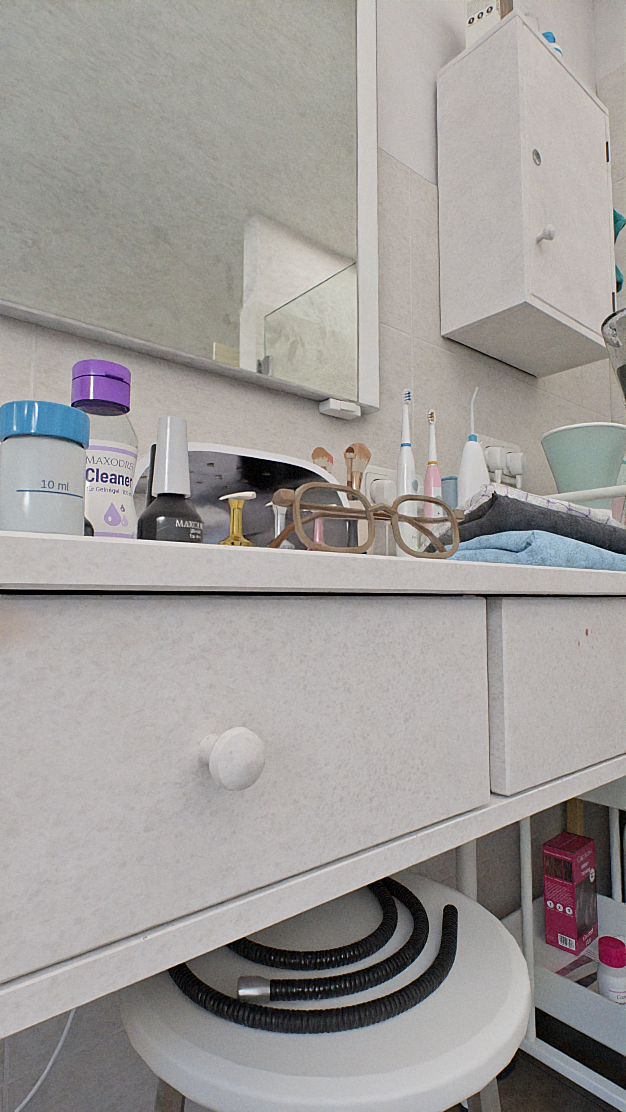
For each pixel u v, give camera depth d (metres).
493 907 1.084
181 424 0.288
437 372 1.073
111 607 0.244
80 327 0.642
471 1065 0.369
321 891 0.304
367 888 0.586
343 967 0.462
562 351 1.150
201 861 0.263
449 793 0.372
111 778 0.240
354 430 0.932
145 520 0.276
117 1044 0.647
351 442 0.926
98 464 0.358
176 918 0.256
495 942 0.493
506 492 0.623
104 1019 0.640
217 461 0.503
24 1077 0.589
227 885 0.270
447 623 0.381
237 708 0.279
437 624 0.375
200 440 0.757
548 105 1.044
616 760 0.517
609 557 0.548
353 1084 0.350
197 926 0.260
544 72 1.042
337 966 0.458
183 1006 0.416
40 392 0.637
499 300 0.992
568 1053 0.992
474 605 0.400
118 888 0.239
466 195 1.054
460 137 1.071
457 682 0.384
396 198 1.029
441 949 0.465
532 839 1.176
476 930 0.511
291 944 0.493
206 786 0.267
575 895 1.040
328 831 0.309
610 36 1.576
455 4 1.198
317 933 0.510
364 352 0.912
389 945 0.491
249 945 0.470
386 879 0.579
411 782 0.351
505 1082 0.932
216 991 0.413
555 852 1.068
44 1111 0.598
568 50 1.507
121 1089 0.647
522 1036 0.411
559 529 0.561
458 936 0.503
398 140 1.058
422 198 1.075
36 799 0.222
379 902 0.549
